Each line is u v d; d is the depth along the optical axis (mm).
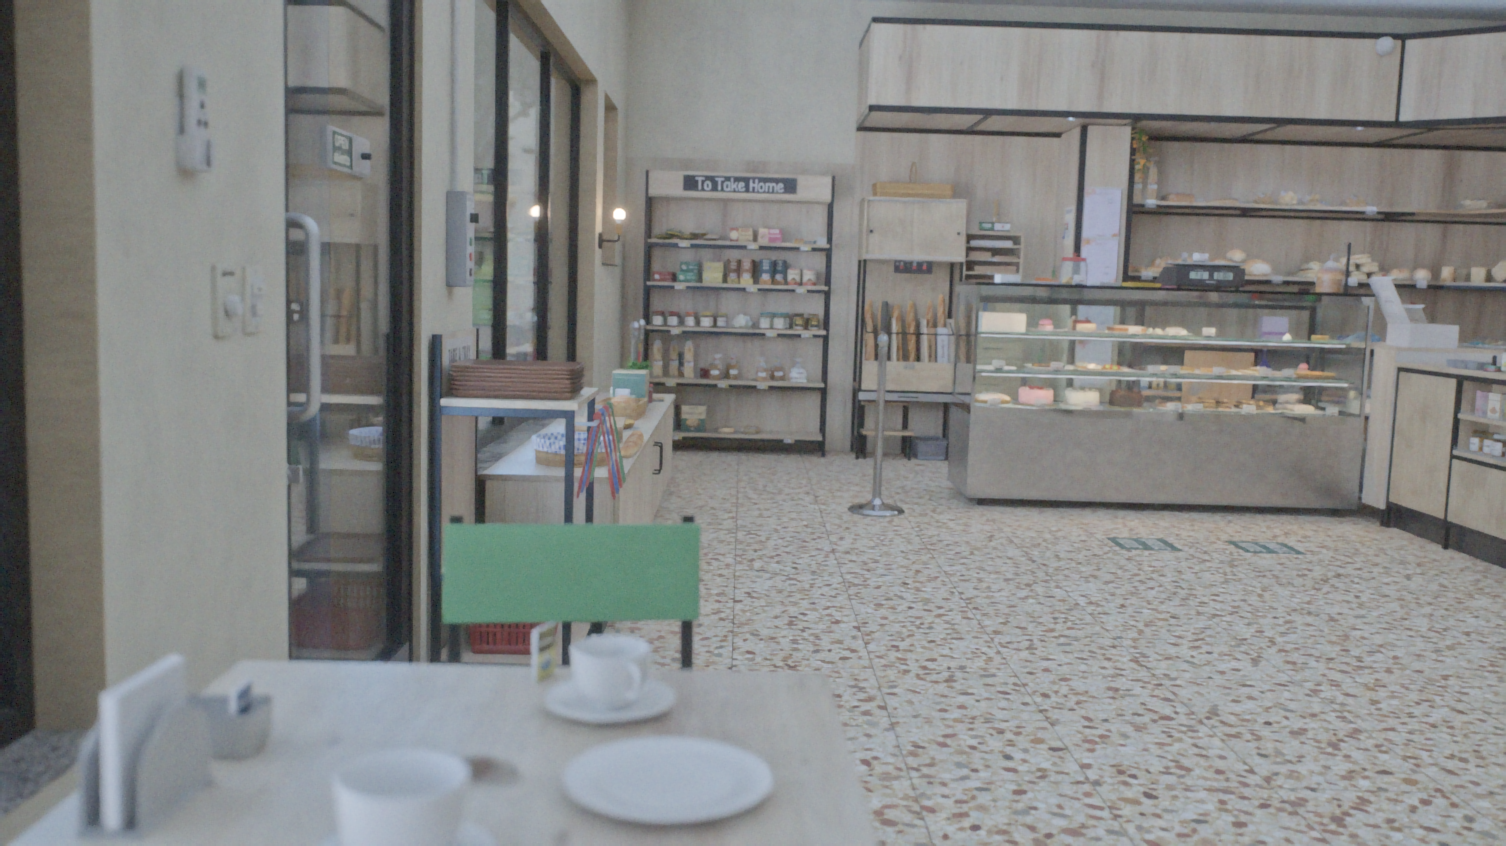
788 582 5202
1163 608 4960
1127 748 3410
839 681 3914
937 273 9287
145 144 1852
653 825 1090
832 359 9365
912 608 4839
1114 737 3492
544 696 1418
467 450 3963
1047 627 4624
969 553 5890
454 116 3733
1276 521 6999
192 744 1117
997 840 2812
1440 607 5117
